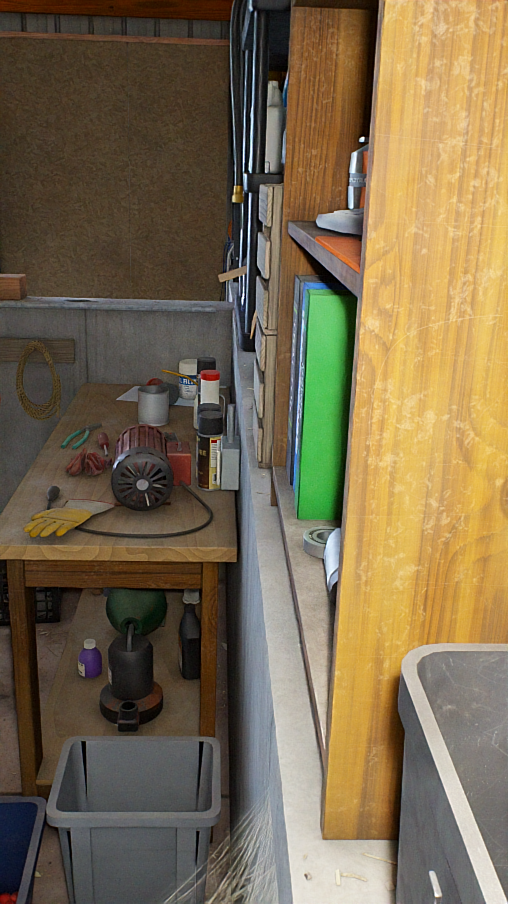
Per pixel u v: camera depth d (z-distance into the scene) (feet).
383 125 1.631
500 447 1.853
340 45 3.664
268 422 4.815
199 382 8.290
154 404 8.806
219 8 18.842
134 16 18.841
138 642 7.558
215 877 6.779
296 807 2.299
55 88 18.778
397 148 1.645
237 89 7.550
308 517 3.630
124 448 6.767
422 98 1.617
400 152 1.648
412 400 1.811
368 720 2.072
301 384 3.547
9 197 19.488
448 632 1.999
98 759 6.463
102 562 6.234
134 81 18.787
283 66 14.168
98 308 10.313
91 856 5.857
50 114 18.947
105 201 19.588
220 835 7.207
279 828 2.346
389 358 1.780
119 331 10.501
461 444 1.847
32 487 7.097
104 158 19.285
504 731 1.428
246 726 4.487
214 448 7.028
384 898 2.020
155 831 5.792
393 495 1.881
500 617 1.991
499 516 1.906
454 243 1.707
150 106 18.964
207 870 6.844
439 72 1.603
